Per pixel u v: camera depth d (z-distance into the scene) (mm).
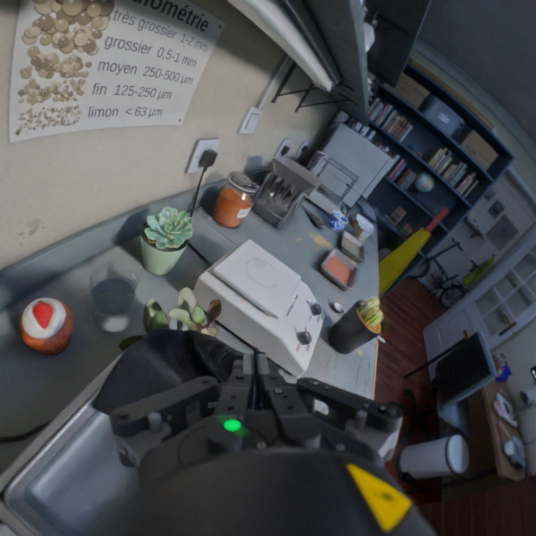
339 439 75
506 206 3000
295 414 83
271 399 97
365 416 88
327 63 356
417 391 1939
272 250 685
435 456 1071
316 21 219
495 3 525
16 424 155
